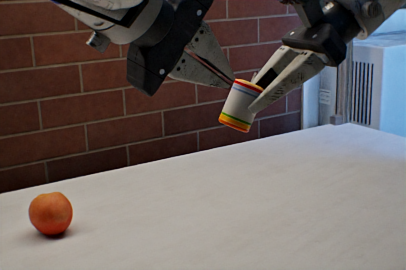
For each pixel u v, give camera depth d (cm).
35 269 89.6
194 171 132.7
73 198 118.4
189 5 56.0
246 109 67.5
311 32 67.8
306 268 87.3
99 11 48.9
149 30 53.6
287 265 88.4
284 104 172.3
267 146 150.3
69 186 125.5
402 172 127.7
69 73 133.8
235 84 68.2
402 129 180.2
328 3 69.5
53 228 98.8
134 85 58.0
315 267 87.5
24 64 127.7
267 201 113.7
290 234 98.9
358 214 106.2
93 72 137.0
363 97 177.8
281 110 172.2
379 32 199.9
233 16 155.5
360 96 178.9
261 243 95.9
